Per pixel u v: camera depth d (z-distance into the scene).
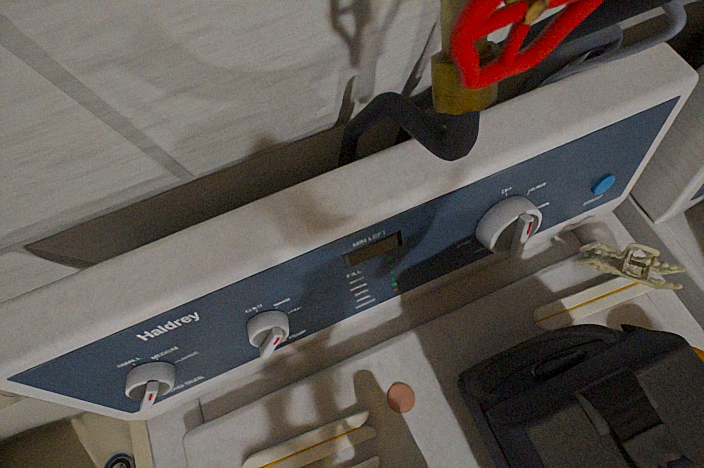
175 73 0.223
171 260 0.243
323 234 0.247
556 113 0.270
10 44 0.173
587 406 0.178
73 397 0.272
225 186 0.376
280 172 0.398
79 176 0.274
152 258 0.244
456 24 0.097
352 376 0.344
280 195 0.257
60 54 0.185
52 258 0.368
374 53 0.282
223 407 0.361
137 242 0.409
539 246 0.404
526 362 0.257
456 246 0.323
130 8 0.178
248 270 0.243
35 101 0.204
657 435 0.167
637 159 0.331
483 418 0.243
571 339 0.271
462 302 0.386
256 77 0.254
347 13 0.236
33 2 0.159
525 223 0.274
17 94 0.196
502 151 0.261
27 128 0.217
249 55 0.234
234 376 0.354
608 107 0.270
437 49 0.310
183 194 0.357
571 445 0.175
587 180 0.324
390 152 0.265
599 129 0.275
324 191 0.256
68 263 0.391
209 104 0.259
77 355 0.239
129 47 0.196
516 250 0.305
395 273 0.317
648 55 0.285
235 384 0.368
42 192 0.273
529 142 0.262
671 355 0.187
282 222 0.249
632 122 0.283
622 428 0.169
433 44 0.301
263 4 0.205
